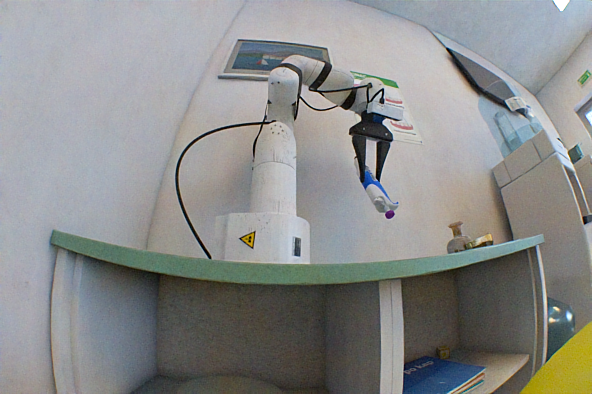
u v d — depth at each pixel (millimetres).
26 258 119
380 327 223
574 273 272
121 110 332
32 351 76
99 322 199
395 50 1169
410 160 726
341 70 506
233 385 291
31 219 136
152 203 506
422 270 222
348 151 696
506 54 1692
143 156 446
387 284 249
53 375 90
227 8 891
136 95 375
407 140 767
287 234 289
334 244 551
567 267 308
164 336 372
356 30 1216
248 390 279
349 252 547
